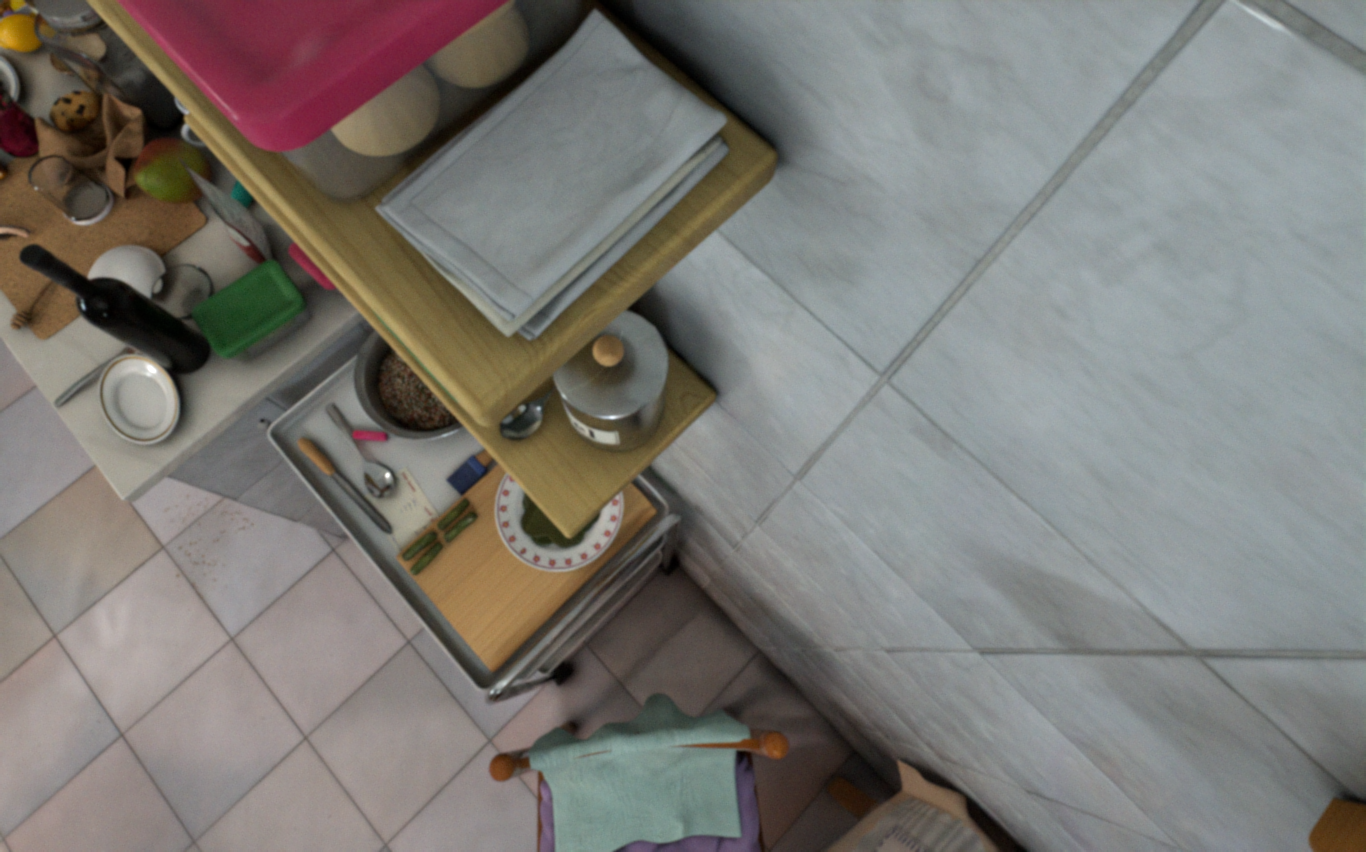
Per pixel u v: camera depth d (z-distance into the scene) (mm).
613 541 1109
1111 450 296
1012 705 616
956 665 657
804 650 1266
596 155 288
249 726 1739
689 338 593
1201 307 220
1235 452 249
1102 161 212
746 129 322
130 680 1770
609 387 513
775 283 418
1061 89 206
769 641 1541
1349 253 179
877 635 801
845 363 418
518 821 1678
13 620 1813
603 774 1230
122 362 1174
